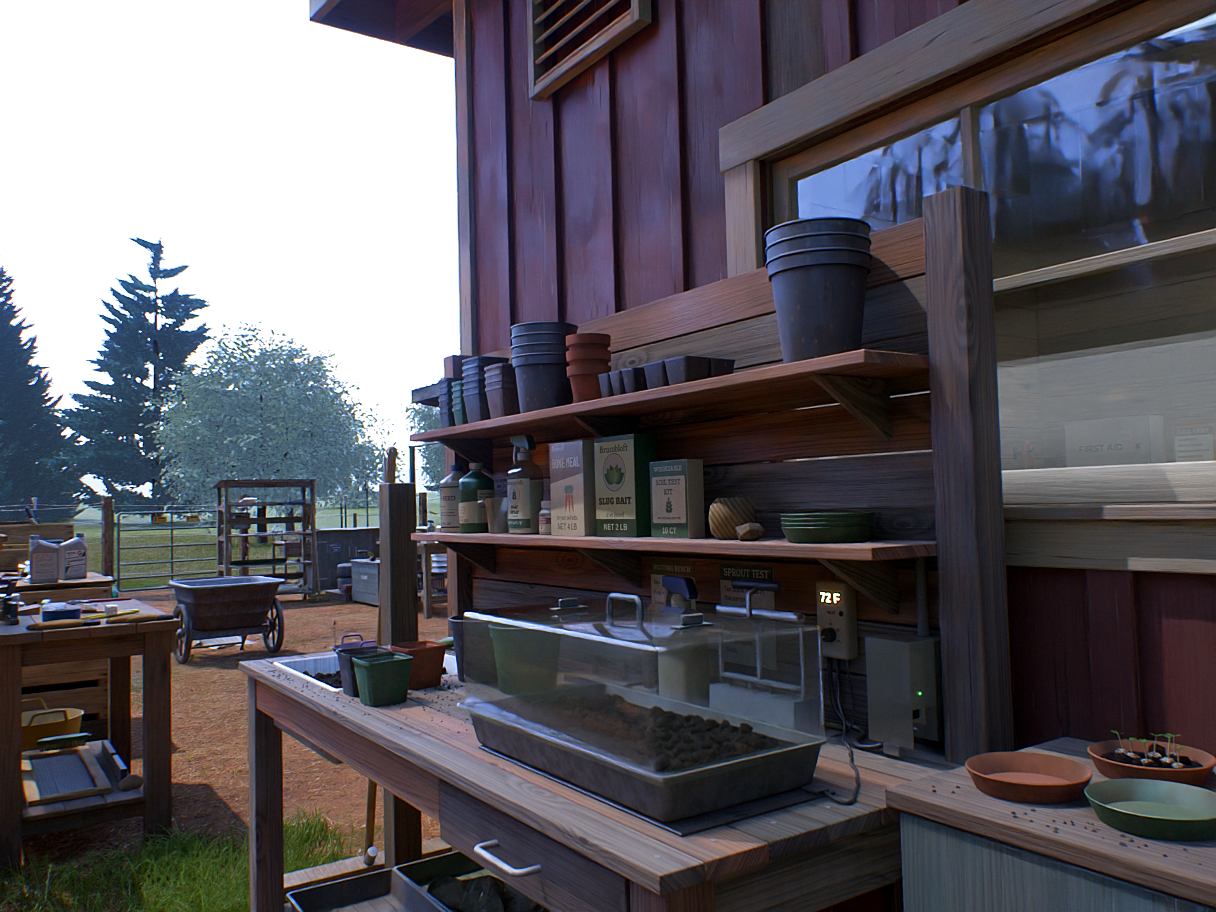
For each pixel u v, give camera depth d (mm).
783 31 1871
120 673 4566
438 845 3308
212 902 3038
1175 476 1293
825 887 1170
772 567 1771
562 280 2552
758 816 1182
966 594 1376
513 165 2781
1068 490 1418
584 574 2305
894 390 1543
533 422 2195
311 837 3672
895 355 1392
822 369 1421
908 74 1597
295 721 2168
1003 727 1376
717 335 1904
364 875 2538
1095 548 1334
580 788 1304
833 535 1468
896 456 1539
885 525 1557
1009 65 1500
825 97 1750
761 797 1235
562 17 2557
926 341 1492
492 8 2895
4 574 5704
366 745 1791
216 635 8239
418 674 2061
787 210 1901
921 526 1499
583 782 1295
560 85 2515
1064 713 1390
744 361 1838
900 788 1149
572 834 1146
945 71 1540
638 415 2088
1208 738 1231
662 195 2190
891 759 1421
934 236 1424
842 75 1717
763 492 1793
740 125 1941
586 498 2071
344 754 1893
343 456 37507
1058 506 1364
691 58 2105
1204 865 891
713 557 2038
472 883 2441
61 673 5141
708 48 2058
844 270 1484
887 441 1554
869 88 1666
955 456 1392
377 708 1880
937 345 1419
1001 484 1404
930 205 1430
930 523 1485
